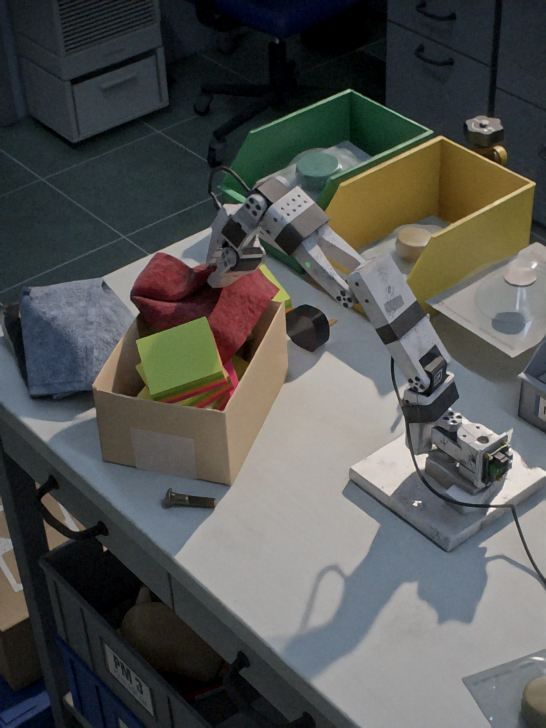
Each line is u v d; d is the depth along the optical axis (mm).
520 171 3490
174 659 1901
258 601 1390
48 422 1607
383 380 1653
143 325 1593
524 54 3293
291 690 1424
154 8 3816
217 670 1916
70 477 1566
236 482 1523
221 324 1544
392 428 1586
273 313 1604
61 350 1630
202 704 1929
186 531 1467
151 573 1586
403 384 1646
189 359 1471
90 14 3705
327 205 1787
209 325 1507
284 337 1619
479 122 1964
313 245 1410
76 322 1644
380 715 1280
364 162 1794
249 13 3494
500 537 1451
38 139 3954
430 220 1858
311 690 1313
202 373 1459
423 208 1892
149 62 3904
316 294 1790
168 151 3887
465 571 1415
